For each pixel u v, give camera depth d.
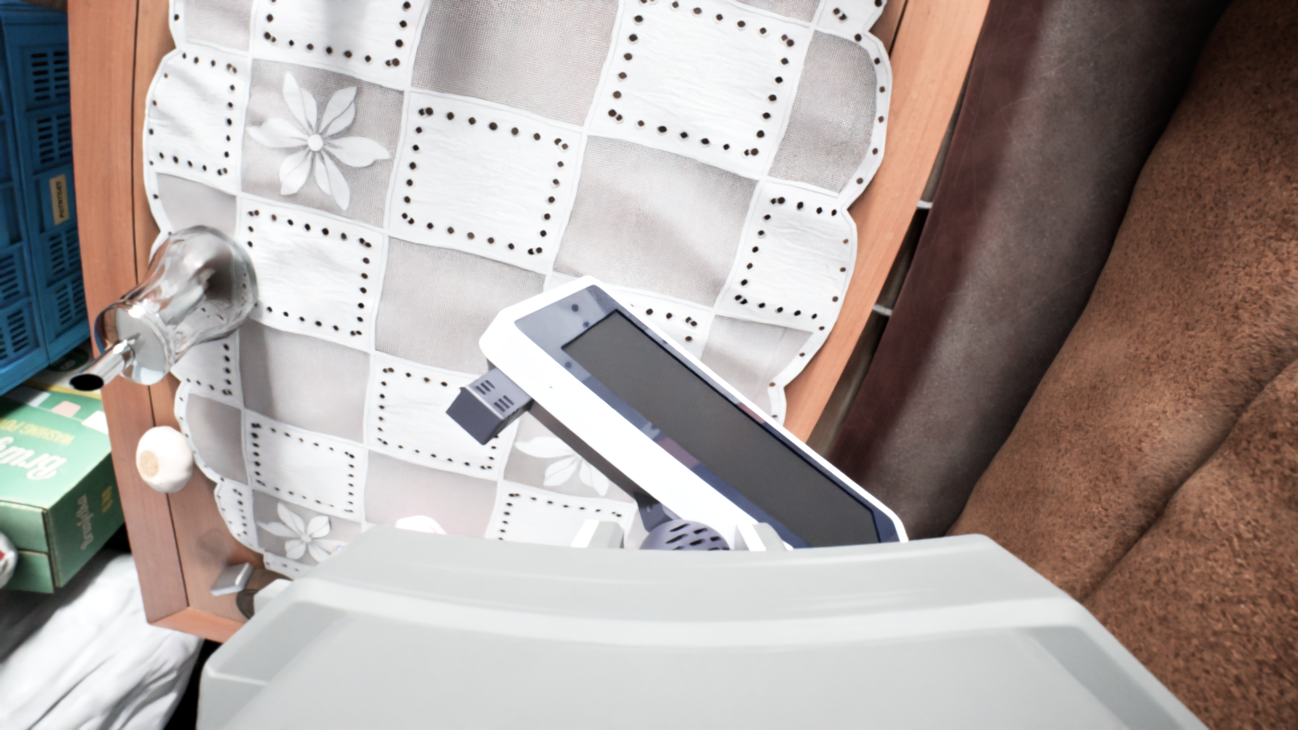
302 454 0.458
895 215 0.396
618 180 0.385
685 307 0.414
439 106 0.364
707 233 0.399
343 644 0.053
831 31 0.352
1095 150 0.514
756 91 0.364
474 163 0.377
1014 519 0.531
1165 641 0.365
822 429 0.834
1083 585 0.439
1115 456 0.425
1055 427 0.511
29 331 0.817
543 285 0.410
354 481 0.468
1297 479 0.321
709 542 0.124
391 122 0.367
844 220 0.392
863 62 0.361
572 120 0.372
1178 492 0.373
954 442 0.634
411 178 0.379
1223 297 0.376
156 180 0.374
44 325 0.836
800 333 0.426
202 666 1.022
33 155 0.760
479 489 0.475
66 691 0.744
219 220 0.386
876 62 0.361
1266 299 0.352
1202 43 0.473
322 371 0.433
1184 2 0.461
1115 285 0.496
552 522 0.483
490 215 0.389
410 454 0.457
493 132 0.371
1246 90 0.397
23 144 0.734
